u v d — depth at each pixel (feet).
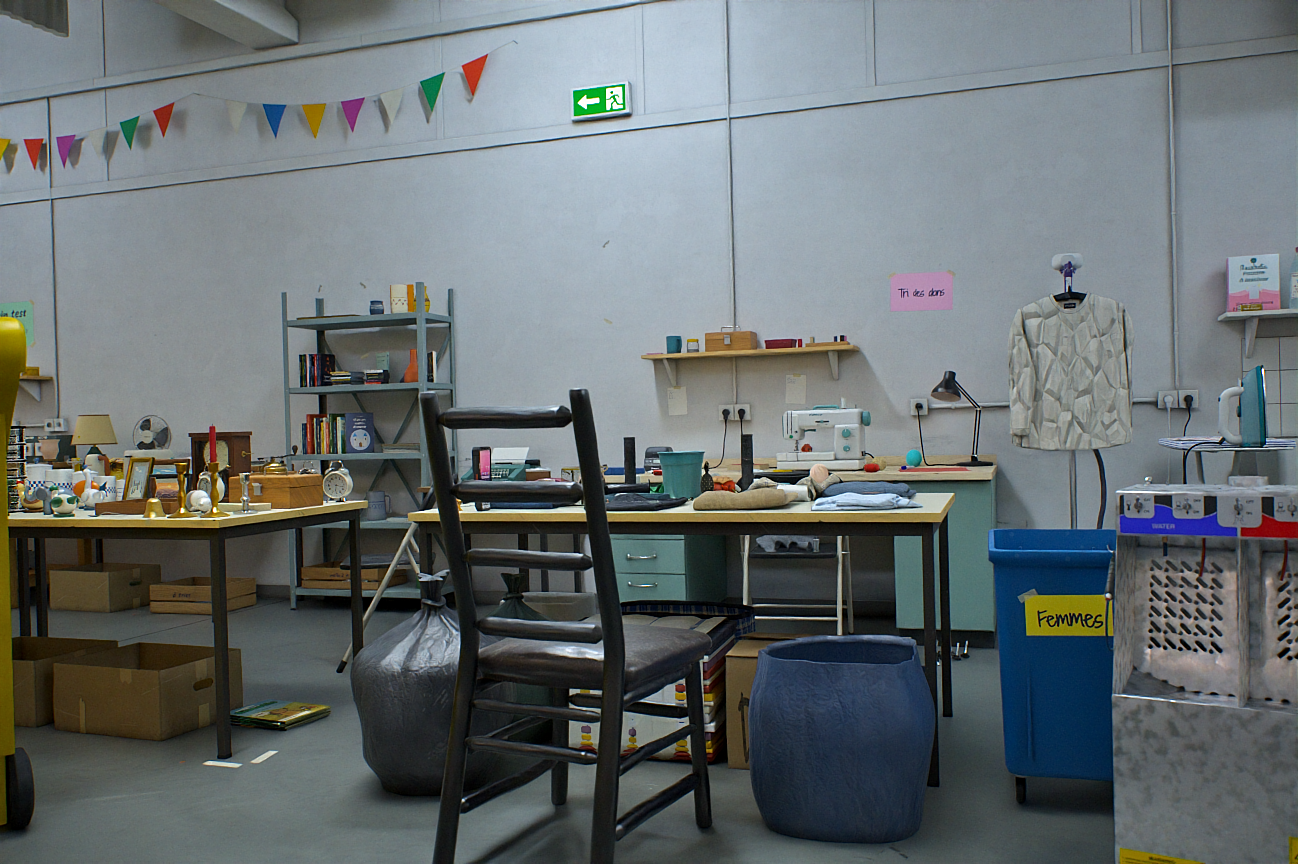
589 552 19.933
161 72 22.680
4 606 9.068
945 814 9.065
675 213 19.284
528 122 20.164
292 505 12.356
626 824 7.753
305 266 21.788
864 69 18.179
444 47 20.695
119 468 21.693
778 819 8.693
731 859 8.245
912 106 17.940
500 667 8.322
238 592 20.818
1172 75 16.651
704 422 19.185
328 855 8.530
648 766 10.551
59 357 23.876
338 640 17.413
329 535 21.601
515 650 8.305
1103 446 15.680
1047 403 15.872
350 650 15.046
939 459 17.761
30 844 8.928
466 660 8.297
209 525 11.058
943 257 17.827
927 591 9.732
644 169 19.454
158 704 11.854
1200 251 16.610
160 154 22.891
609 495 12.107
